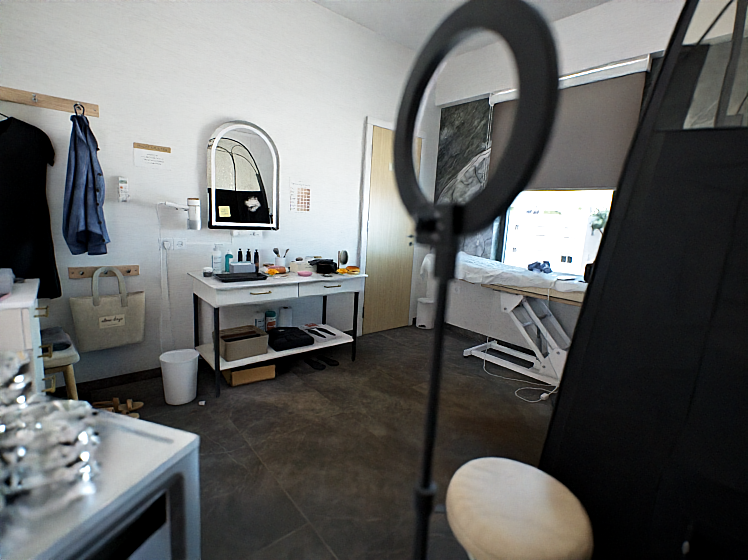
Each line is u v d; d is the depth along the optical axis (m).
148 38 2.270
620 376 1.075
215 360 2.329
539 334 3.022
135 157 2.320
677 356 0.992
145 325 2.508
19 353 0.939
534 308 3.378
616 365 1.080
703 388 0.958
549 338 2.841
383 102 3.519
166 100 2.381
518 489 1.013
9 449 0.741
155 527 1.081
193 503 0.996
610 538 1.120
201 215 2.628
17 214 1.969
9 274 1.350
